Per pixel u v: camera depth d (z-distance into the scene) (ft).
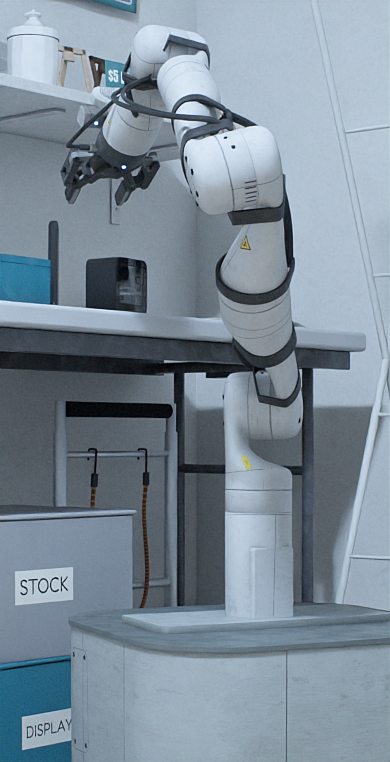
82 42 10.351
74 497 10.187
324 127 10.525
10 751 7.729
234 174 6.130
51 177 10.103
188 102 6.522
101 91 7.488
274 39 10.812
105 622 7.218
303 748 6.466
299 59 10.672
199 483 11.105
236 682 6.379
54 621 8.008
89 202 10.367
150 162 7.697
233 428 7.145
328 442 10.425
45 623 7.962
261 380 7.185
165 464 10.010
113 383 10.498
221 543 10.963
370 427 8.941
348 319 10.357
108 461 10.441
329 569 10.384
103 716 6.912
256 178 6.151
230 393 7.170
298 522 10.556
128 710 6.650
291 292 10.656
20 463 9.829
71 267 10.223
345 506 10.322
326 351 9.457
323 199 10.513
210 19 11.179
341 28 10.459
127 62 7.103
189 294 11.120
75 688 7.241
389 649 6.648
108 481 10.435
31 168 9.967
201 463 11.099
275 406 7.121
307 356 9.307
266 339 6.764
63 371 9.904
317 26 8.652
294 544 10.570
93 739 7.021
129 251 10.653
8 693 7.733
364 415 10.253
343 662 6.556
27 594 7.876
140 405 9.775
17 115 9.219
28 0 9.976
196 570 11.096
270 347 6.805
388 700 6.638
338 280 10.417
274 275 6.540
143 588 10.668
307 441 9.695
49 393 10.040
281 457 10.663
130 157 7.444
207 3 11.202
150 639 6.615
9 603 7.788
